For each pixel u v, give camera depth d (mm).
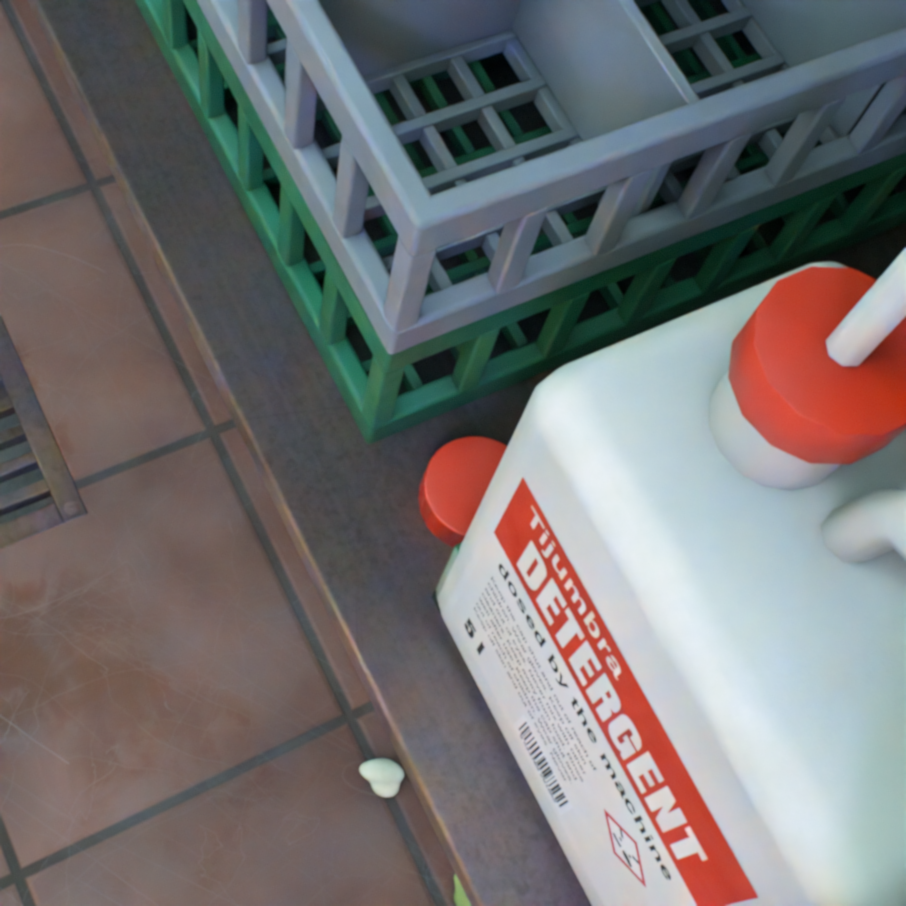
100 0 730
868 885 353
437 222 466
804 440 357
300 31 495
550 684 492
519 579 478
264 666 765
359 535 625
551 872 575
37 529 779
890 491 364
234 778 738
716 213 586
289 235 628
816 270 368
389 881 727
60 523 782
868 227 719
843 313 363
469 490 621
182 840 721
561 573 436
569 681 471
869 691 373
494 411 662
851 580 386
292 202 598
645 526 386
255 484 810
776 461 380
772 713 367
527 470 430
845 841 356
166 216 680
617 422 396
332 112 497
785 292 363
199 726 746
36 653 750
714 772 386
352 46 568
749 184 589
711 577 380
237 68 592
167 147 697
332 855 729
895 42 530
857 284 368
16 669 745
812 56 612
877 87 581
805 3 603
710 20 635
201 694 754
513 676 531
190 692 753
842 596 384
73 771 727
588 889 552
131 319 843
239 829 727
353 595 613
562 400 400
